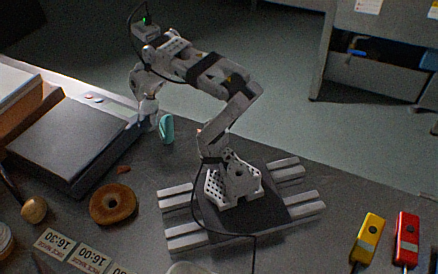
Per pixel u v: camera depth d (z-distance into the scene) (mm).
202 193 663
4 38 2553
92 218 670
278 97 2151
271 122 2017
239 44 2530
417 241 615
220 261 625
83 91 942
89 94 872
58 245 655
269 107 2098
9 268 633
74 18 2863
